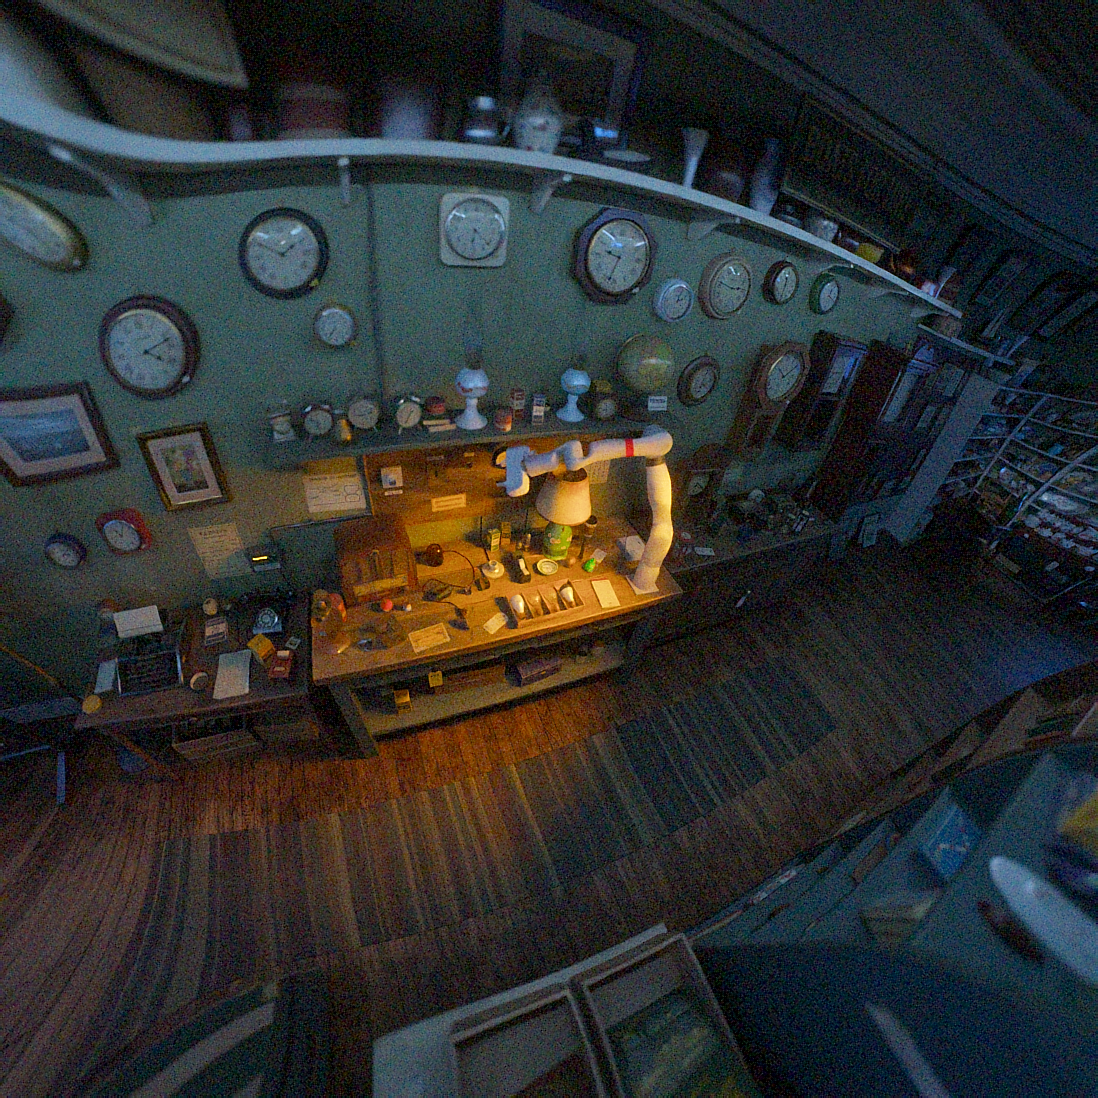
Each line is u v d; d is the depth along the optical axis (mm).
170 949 1160
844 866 1071
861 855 1093
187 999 1086
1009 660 2771
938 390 2737
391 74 665
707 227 1292
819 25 968
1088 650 2966
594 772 2030
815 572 3438
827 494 2695
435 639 1555
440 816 1790
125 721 1195
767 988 763
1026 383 3208
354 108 832
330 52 732
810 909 976
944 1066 475
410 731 2094
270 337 1156
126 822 1431
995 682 2574
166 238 850
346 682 1489
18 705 1573
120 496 1233
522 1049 843
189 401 1164
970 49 1116
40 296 803
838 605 3146
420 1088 781
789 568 2652
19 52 535
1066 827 610
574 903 1556
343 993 1161
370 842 1652
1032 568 3793
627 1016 913
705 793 1973
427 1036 850
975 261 1910
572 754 2094
